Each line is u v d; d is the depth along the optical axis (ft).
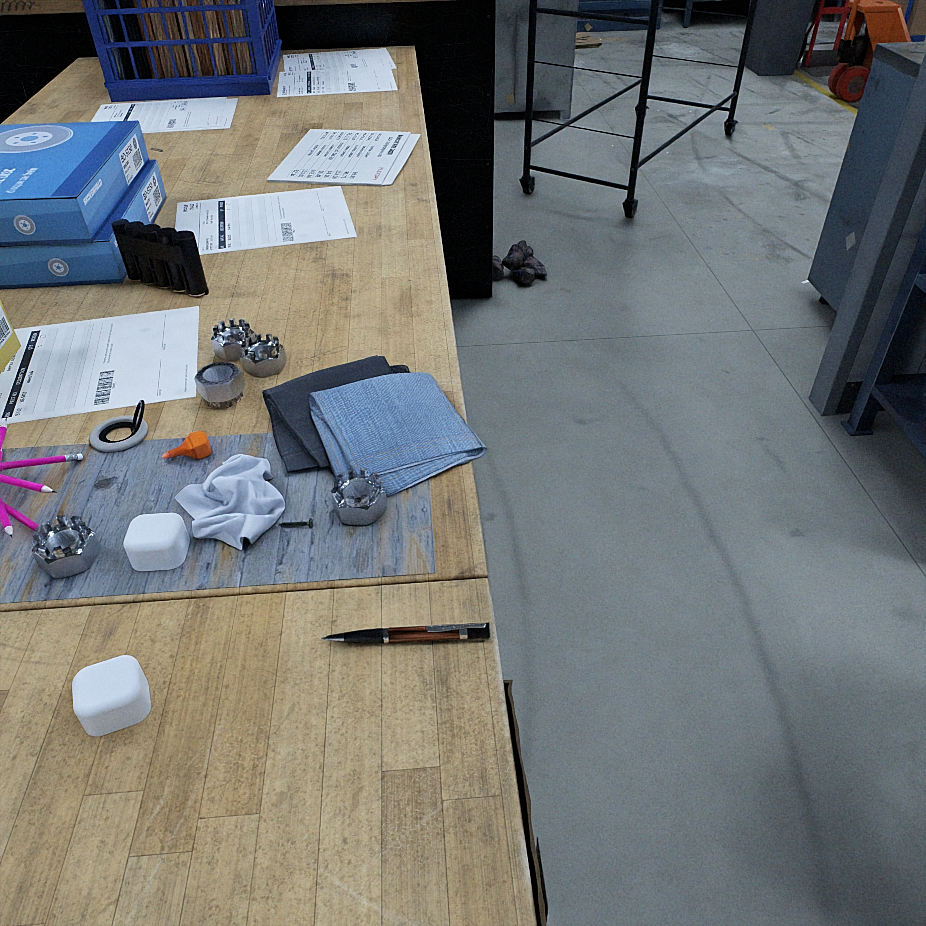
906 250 6.043
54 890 1.604
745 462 6.594
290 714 1.905
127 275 3.696
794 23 14.925
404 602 2.165
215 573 2.255
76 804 1.742
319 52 6.907
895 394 6.414
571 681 4.990
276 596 2.189
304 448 2.605
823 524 6.022
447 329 3.275
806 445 6.752
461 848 1.656
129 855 1.655
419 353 3.137
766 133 12.936
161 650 2.055
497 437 6.904
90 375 3.049
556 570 5.707
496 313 8.563
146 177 4.085
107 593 2.204
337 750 1.831
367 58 6.721
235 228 4.080
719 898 3.997
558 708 4.843
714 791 4.425
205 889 1.601
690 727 4.731
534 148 12.559
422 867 1.628
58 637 2.093
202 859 1.647
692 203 10.775
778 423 6.994
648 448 6.755
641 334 8.182
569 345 8.041
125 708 1.845
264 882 1.610
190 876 1.621
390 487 2.504
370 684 1.966
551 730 4.730
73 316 3.407
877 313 6.399
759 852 4.167
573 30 12.748
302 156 4.849
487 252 8.462
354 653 2.039
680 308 8.583
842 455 6.643
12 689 1.972
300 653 2.041
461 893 1.588
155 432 2.769
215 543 2.346
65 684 1.980
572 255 9.614
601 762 4.569
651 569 5.700
